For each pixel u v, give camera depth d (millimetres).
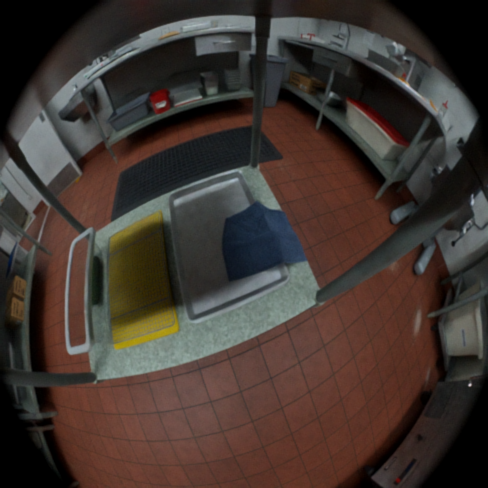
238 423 534
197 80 1342
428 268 818
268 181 1042
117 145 1388
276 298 508
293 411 552
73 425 320
